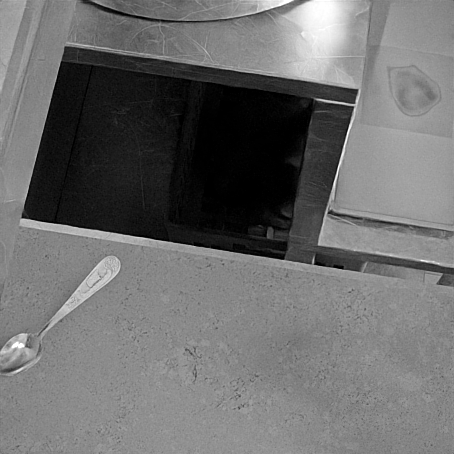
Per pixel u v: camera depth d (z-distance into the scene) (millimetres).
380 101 1168
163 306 778
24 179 284
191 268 789
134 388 757
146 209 1581
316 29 772
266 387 757
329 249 1117
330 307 778
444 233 1117
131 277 786
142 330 772
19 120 269
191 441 743
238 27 773
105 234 800
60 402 753
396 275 1543
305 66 761
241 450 741
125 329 772
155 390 756
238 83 781
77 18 776
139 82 1657
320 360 764
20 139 273
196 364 763
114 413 750
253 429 746
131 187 1593
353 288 783
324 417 749
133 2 750
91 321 774
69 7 304
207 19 765
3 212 268
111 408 751
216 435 745
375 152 1146
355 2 780
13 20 271
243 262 790
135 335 770
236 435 745
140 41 768
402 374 760
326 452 740
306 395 755
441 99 1169
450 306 778
